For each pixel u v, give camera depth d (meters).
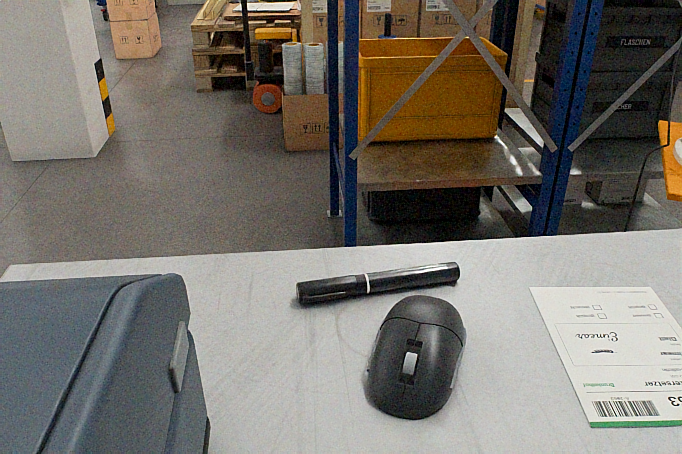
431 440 0.347
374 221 1.998
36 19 2.509
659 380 0.386
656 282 0.486
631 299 0.464
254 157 2.841
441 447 0.343
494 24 1.991
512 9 1.970
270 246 2.127
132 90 3.841
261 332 0.434
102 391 0.164
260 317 0.450
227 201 2.438
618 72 1.790
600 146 1.860
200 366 0.403
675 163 0.908
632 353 0.409
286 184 2.577
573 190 2.061
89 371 0.168
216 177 2.644
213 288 0.483
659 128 1.055
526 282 0.488
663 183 2.578
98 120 2.936
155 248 2.118
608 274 0.497
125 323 0.193
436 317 0.392
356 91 1.489
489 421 0.359
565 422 0.358
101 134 2.975
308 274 0.500
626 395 0.375
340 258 0.522
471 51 2.010
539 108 2.041
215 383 0.389
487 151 1.823
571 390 0.381
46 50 2.581
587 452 0.338
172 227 2.251
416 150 1.830
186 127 3.214
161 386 0.229
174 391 0.252
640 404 0.368
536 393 0.379
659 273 0.498
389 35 2.762
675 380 0.385
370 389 0.375
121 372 0.179
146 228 2.245
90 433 0.151
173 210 2.371
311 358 0.410
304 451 0.341
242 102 3.592
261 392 0.382
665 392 0.376
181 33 5.428
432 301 0.411
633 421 0.356
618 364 0.400
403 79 1.781
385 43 1.969
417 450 0.341
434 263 0.514
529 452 0.339
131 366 0.190
